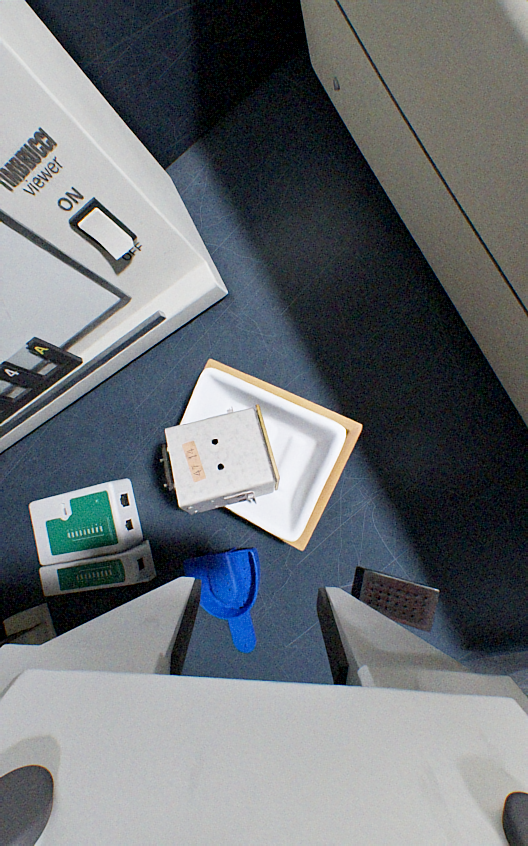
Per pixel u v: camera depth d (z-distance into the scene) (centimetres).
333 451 22.2
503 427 23.5
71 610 35.5
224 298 29.9
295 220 27.9
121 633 6.8
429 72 13.0
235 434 22.0
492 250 14.8
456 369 24.3
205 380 25.3
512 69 9.8
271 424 26.2
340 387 26.9
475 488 24.0
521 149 10.7
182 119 28.4
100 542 31.0
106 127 20.6
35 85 15.3
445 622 24.6
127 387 33.1
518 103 10.0
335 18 18.1
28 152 17.1
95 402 34.3
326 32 19.9
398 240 25.5
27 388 31.8
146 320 27.9
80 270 23.5
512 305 15.5
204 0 22.8
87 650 6.0
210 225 30.3
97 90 22.8
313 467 24.1
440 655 7.0
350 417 26.6
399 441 25.6
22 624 35.3
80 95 19.2
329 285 27.1
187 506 20.9
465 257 17.4
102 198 20.2
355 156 26.4
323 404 27.3
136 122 27.2
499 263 14.8
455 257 18.4
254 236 29.0
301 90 27.7
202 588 30.3
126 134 24.1
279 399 23.3
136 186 20.4
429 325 24.9
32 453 37.1
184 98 27.1
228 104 29.0
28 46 16.0
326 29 19.7
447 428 24.5
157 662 5.9
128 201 20.9
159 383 32.0
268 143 28.5
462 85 11.7
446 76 12.3
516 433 23.2
